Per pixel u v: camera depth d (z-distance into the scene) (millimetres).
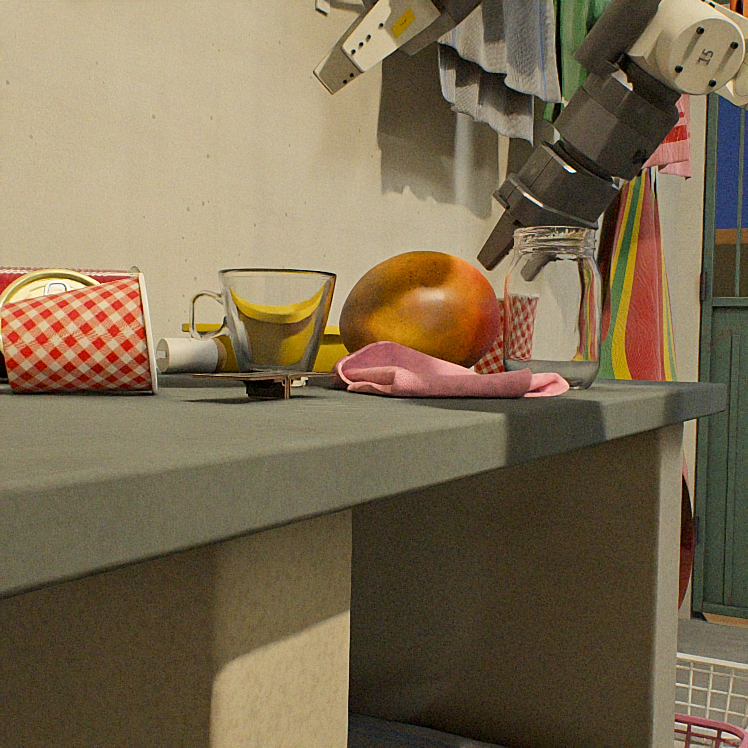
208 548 387
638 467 984
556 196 892
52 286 727
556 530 1027
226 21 1210
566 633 1023
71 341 575
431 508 1098
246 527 329
